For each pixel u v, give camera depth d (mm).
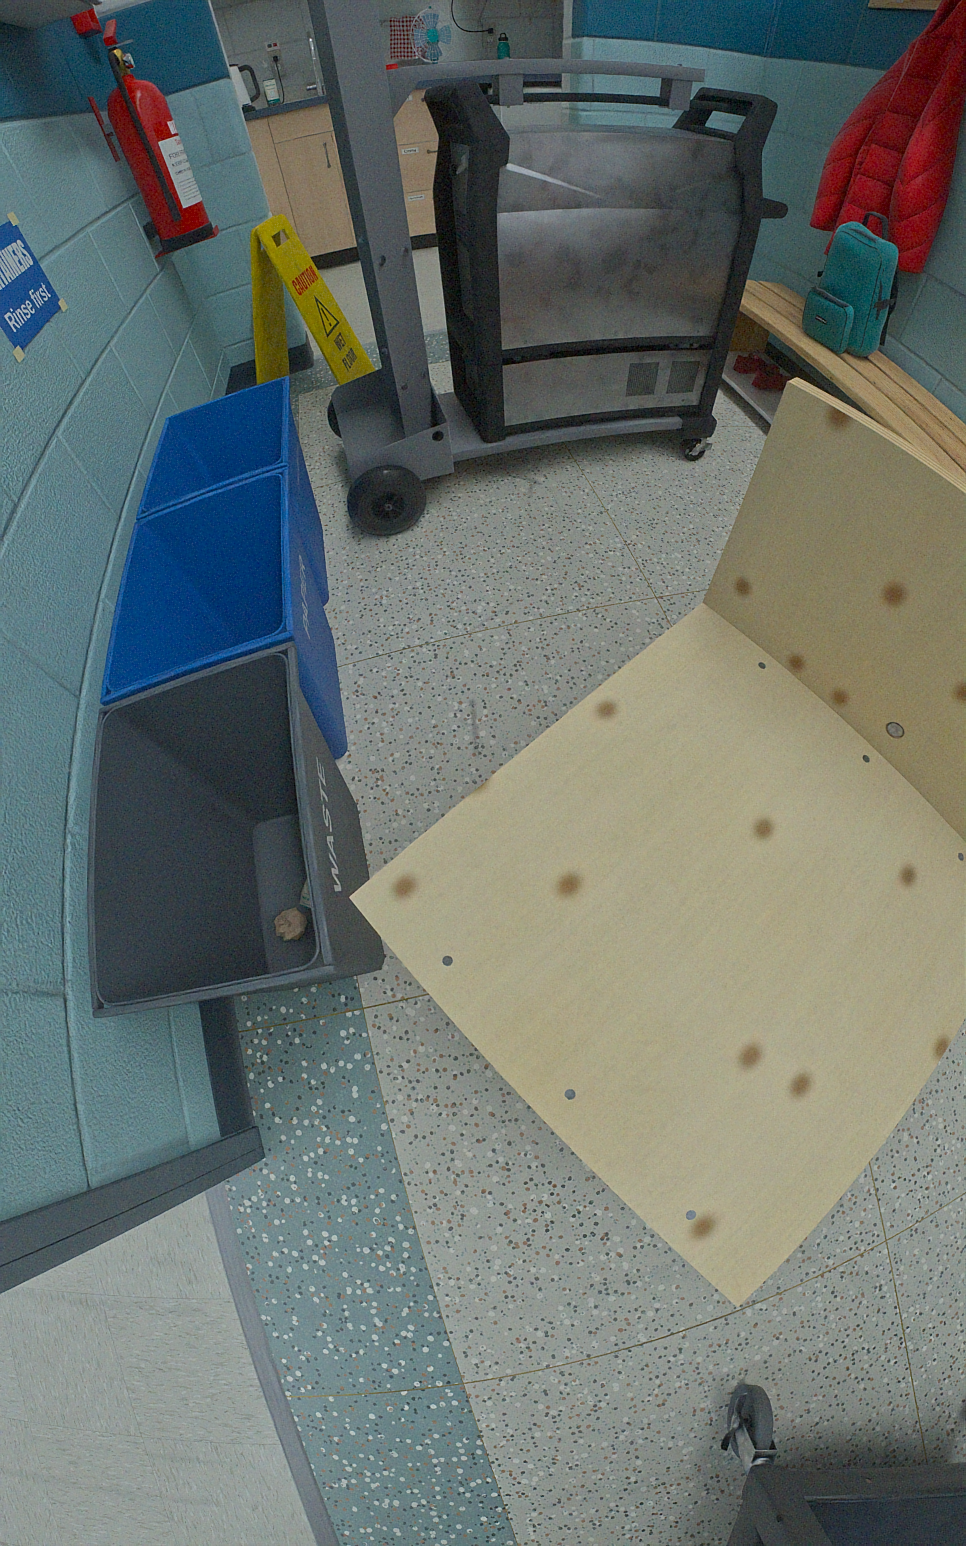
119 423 734
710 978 417
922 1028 385
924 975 401
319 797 620
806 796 468
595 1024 410
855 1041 388
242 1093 760
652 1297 634
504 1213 698
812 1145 361
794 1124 369
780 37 665
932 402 905
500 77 460
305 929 863
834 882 438
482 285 742
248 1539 461
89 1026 485
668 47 729
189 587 853
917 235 685
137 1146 488
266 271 1031
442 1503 502
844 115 683
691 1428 537
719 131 560
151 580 734
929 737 413
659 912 439
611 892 447
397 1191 715
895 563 337
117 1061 511
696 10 639
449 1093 768
